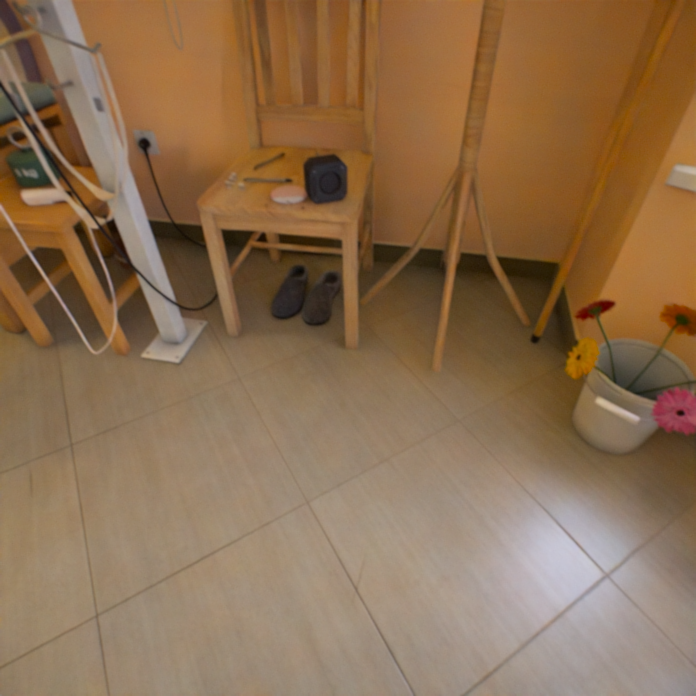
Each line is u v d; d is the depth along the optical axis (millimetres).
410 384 1279
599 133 1307
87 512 1003
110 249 1796
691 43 890
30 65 1482
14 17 1406
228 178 1219
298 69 1294
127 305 1567
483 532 961
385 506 1007
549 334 1432
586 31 1158
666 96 964
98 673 784
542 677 773
